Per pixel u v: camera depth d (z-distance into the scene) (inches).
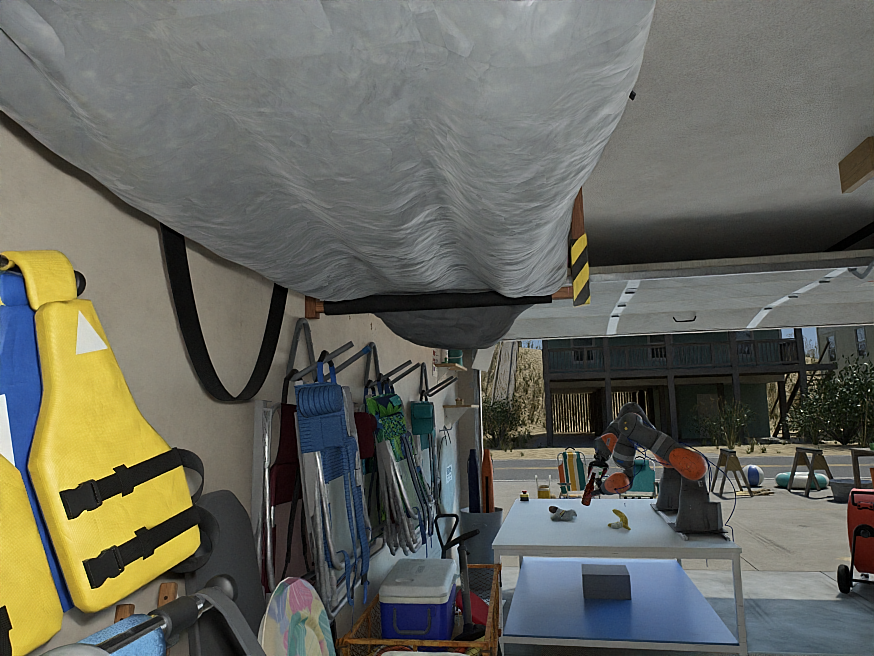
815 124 87.72
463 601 113.80
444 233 41.67
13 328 30.63
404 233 38.27
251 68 23.53
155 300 57.31
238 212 33.79
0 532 24.73
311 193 32.63
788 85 76.83
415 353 164.72
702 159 99.40
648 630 132.20
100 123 24.97
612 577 155.38
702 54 69.71
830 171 105.60
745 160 100.16
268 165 30.78
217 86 24.73
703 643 124.62
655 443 146.41
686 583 166.92
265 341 58.93
